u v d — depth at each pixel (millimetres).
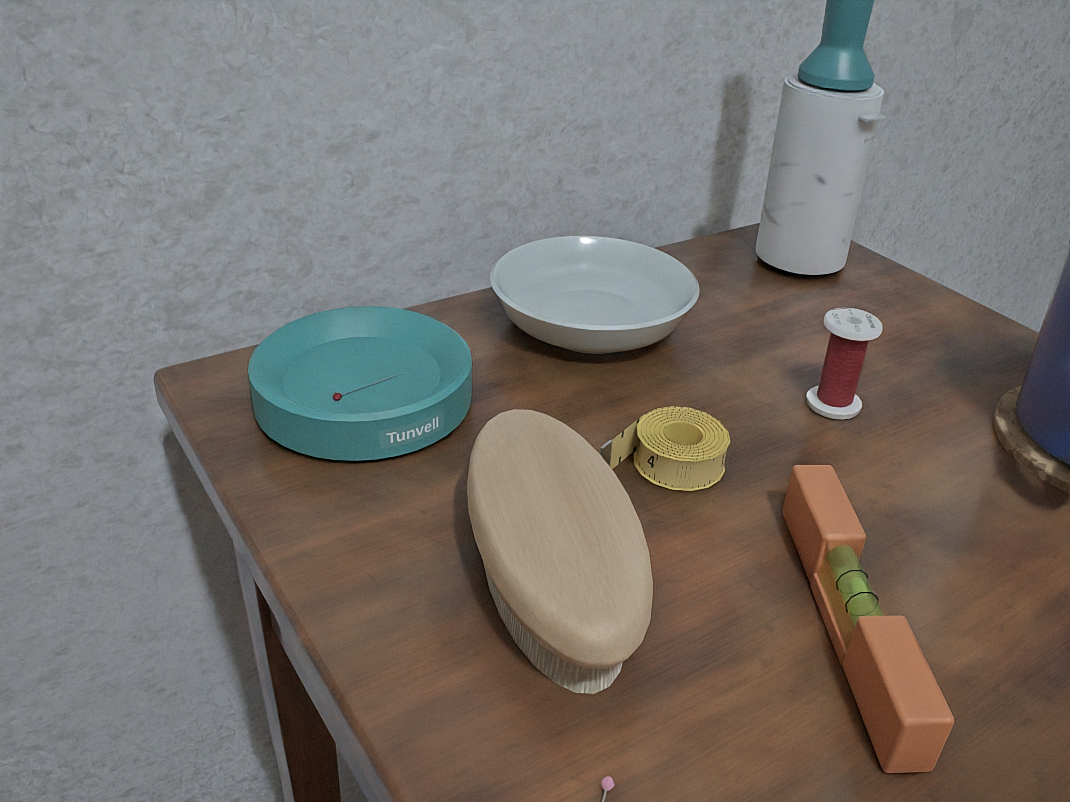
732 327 504
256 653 533
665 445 386
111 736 589
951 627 329
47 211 425
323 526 360
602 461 342
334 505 370
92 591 532
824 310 525
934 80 753
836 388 431
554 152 573
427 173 529
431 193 537
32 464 477
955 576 351
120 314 467
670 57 588
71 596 526
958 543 367
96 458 496
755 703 299
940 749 272
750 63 629
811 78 505
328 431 382
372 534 358
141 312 473
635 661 312
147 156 439
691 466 381
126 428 498
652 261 515
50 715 555
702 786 273
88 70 407
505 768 276
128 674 574
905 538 368
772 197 544
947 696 304
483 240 574
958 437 427
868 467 406
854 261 581
